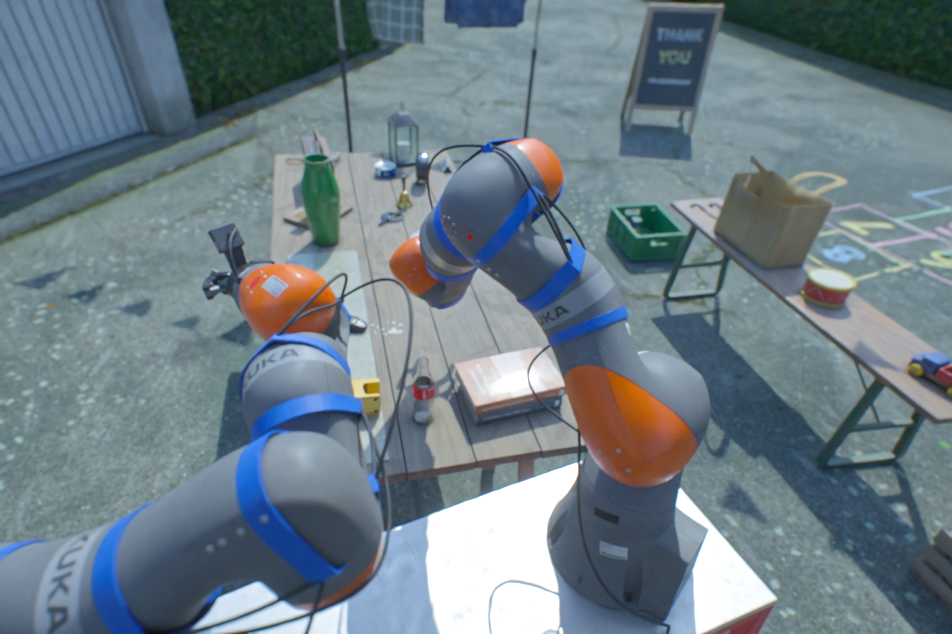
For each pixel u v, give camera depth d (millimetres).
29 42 3804
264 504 543
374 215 2187
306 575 574
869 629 1841
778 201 2667
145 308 2871
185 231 3474
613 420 854
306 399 714
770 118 5671
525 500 1233
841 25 7419
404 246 1218
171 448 2210
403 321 1671
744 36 8473
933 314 3165
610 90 6298
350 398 758
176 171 4104
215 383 2484
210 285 1071
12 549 634
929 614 1897
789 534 2061
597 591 1067
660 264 3455
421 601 1060
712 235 2763
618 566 1040
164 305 2898
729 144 5102
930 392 1966
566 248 866
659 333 2914
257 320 867
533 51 3829
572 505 1085
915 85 6526
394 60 6839
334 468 587
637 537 1009
